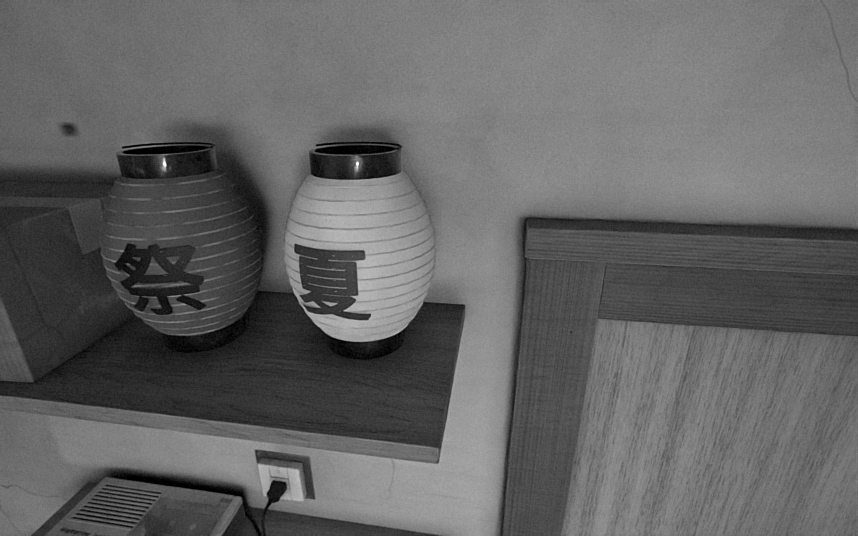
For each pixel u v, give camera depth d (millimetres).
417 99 567
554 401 654
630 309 584
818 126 507
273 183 642
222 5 563
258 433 428
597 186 571
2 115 673
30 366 484
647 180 558
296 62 574
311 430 420
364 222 442
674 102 522
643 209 572
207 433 440
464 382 717
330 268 448
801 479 651
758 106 510
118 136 655
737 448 649
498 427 739
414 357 534
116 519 822
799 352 581
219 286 499
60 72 632
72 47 616
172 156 463
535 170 576
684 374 619
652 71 514
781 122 512
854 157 513
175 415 440
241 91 600
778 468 651
